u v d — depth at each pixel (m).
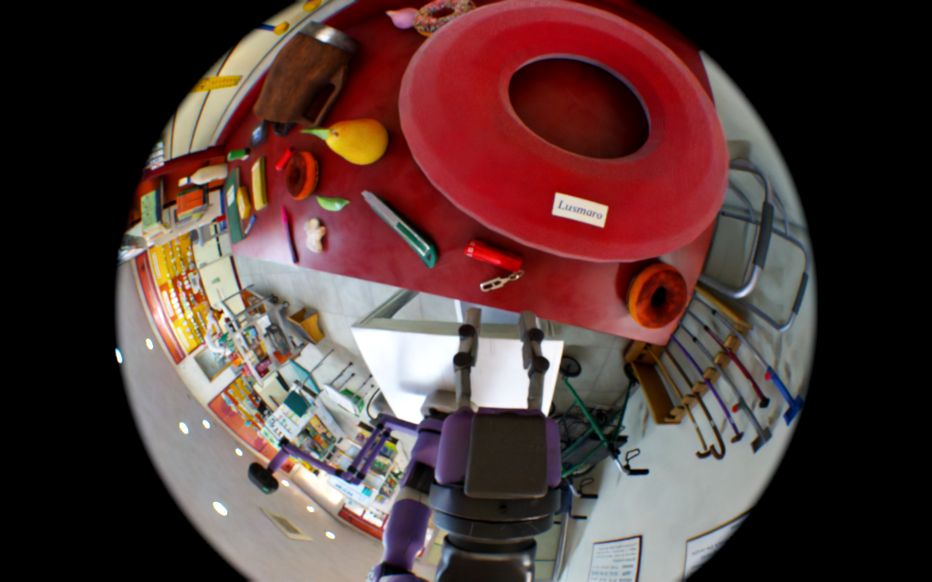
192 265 1.833
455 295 0.288
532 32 0.060
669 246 0.126
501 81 0.110
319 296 1.745
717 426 0.329
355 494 2.082
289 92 0.102
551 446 0.080
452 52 0.086
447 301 1.330
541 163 0.130
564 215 0.141
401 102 0.132
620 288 0.214
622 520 0.553
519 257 0.224
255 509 0.952
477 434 0.071
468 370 0.129
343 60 0.107
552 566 0.650
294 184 0.237
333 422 3.830
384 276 0.309
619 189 0.118
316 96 0.149
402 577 0.074
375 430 0.428
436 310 1.390
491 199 0.156
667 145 0.084
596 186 0.124
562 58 0.096
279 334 2.059
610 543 0.468
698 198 0.086
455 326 0.402
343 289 1.580
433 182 0.177
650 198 0.109
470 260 0.257
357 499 2.014
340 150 0.152
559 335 0.325
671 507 0.308
